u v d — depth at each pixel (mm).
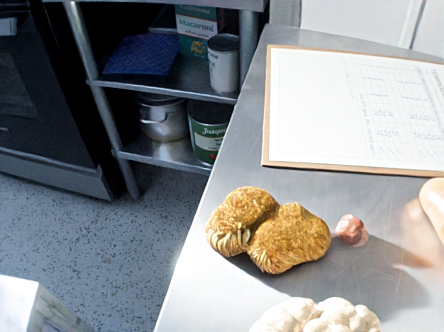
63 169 1338
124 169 1317
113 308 1208
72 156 1240
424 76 493
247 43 783
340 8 585
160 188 1507
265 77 502
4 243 1369
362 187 386
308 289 323
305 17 619
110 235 1384
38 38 850
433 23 544
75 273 1290
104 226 1408
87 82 1014
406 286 316
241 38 782
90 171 1274
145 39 1097
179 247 1344
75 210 1458
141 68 1004
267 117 451
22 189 1533
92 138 1205
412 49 597
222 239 330
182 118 1176
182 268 341
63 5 823
